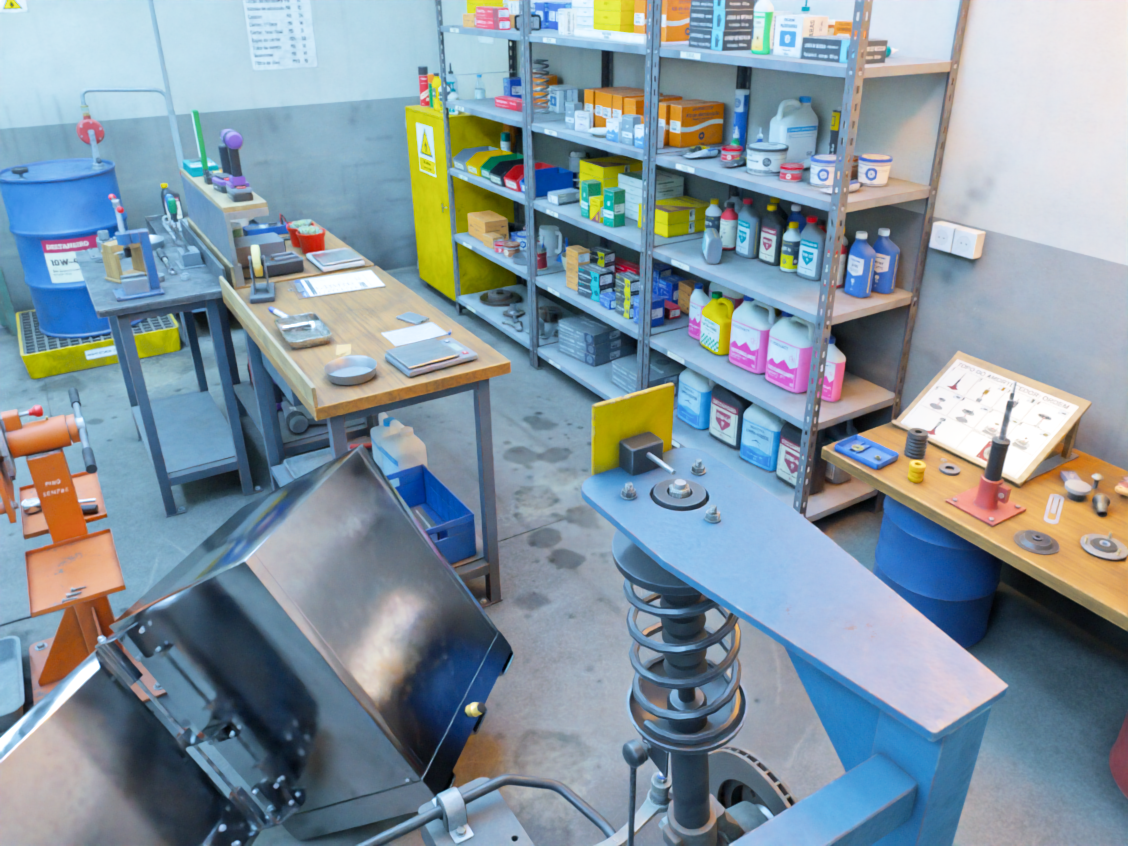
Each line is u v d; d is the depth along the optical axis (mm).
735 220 3569
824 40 2735
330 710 1928
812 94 3322
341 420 2451
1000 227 2799
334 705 1917
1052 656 2774
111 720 1893
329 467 2201
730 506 922
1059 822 2228
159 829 1885
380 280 3338
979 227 2862
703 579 811
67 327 4840
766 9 2920
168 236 4989
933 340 3123
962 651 723
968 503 2425
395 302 3121
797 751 2441
